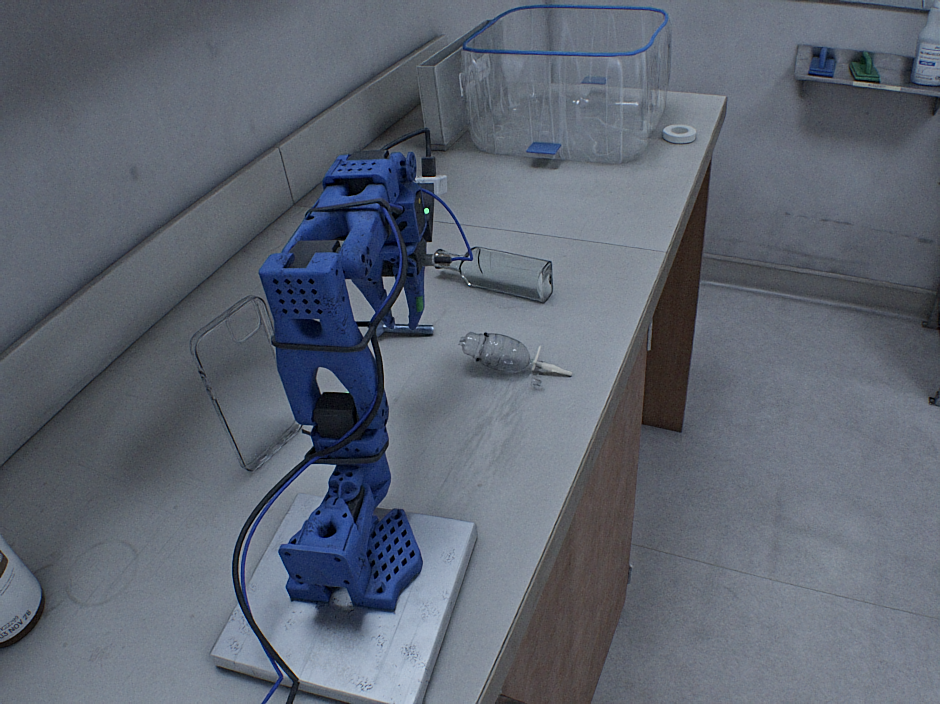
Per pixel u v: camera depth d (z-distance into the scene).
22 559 0.622
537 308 0.839
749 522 1.632
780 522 1.620
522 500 0.625
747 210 2.170
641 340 0.822
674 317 1.660
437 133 1.202
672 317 1.662
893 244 2.027
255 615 0.539
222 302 0.924
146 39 0.812
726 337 2.155
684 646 1.417
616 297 0.840
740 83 1.936
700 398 1.966
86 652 0.542
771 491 1.693
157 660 0.533
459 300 0.868
